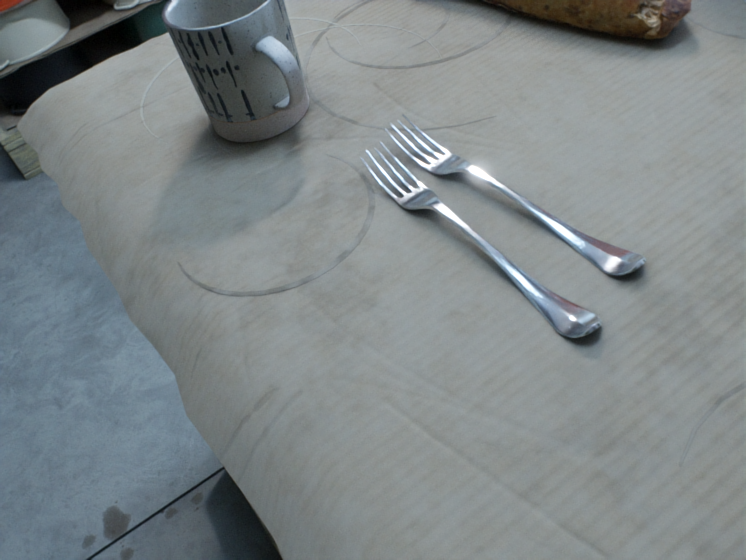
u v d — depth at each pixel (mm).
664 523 293
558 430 330
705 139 443
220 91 502
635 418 326
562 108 492
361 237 443
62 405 1405
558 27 563
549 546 295
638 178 431
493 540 301
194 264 457
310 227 459
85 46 2159
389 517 318
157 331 445
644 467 310
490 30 580
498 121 496
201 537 1158
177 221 491
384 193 468
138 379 1412
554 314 373
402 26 612
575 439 325
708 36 516
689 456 310
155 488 1237
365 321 397
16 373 1489
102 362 1462
